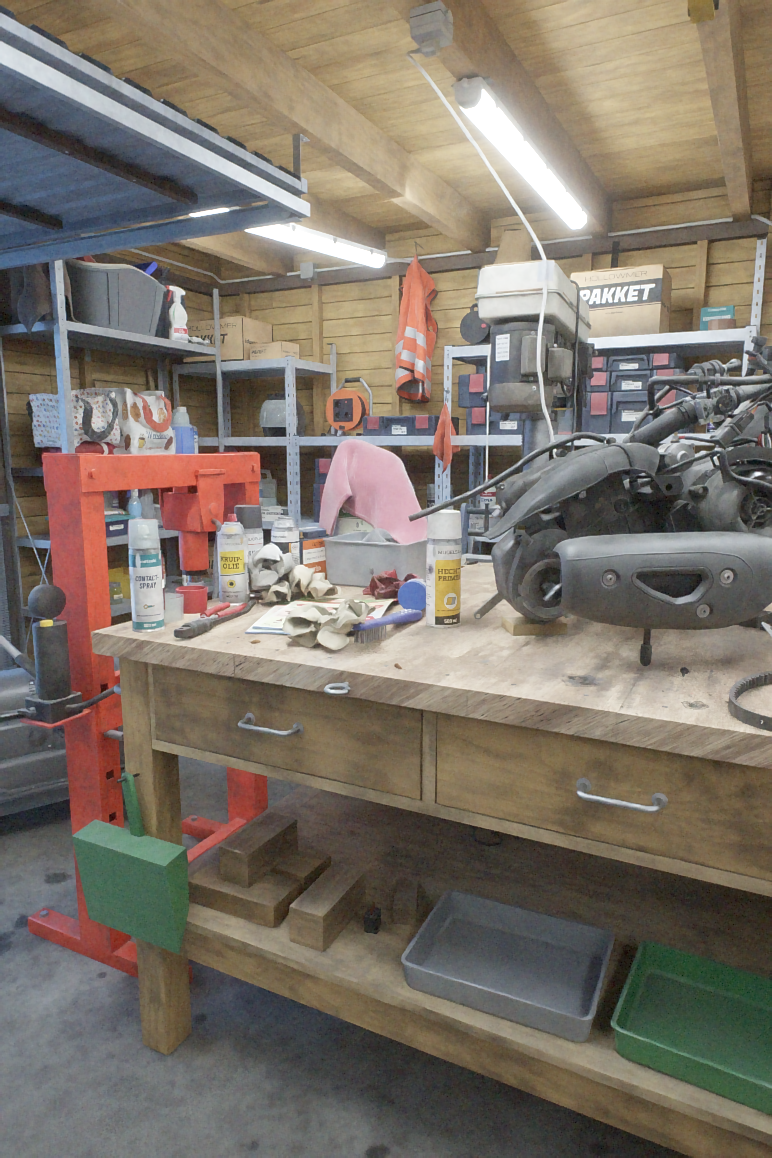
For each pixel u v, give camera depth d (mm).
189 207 2477
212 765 2812
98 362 3855
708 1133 1003
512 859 1597
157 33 1785
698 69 2291
